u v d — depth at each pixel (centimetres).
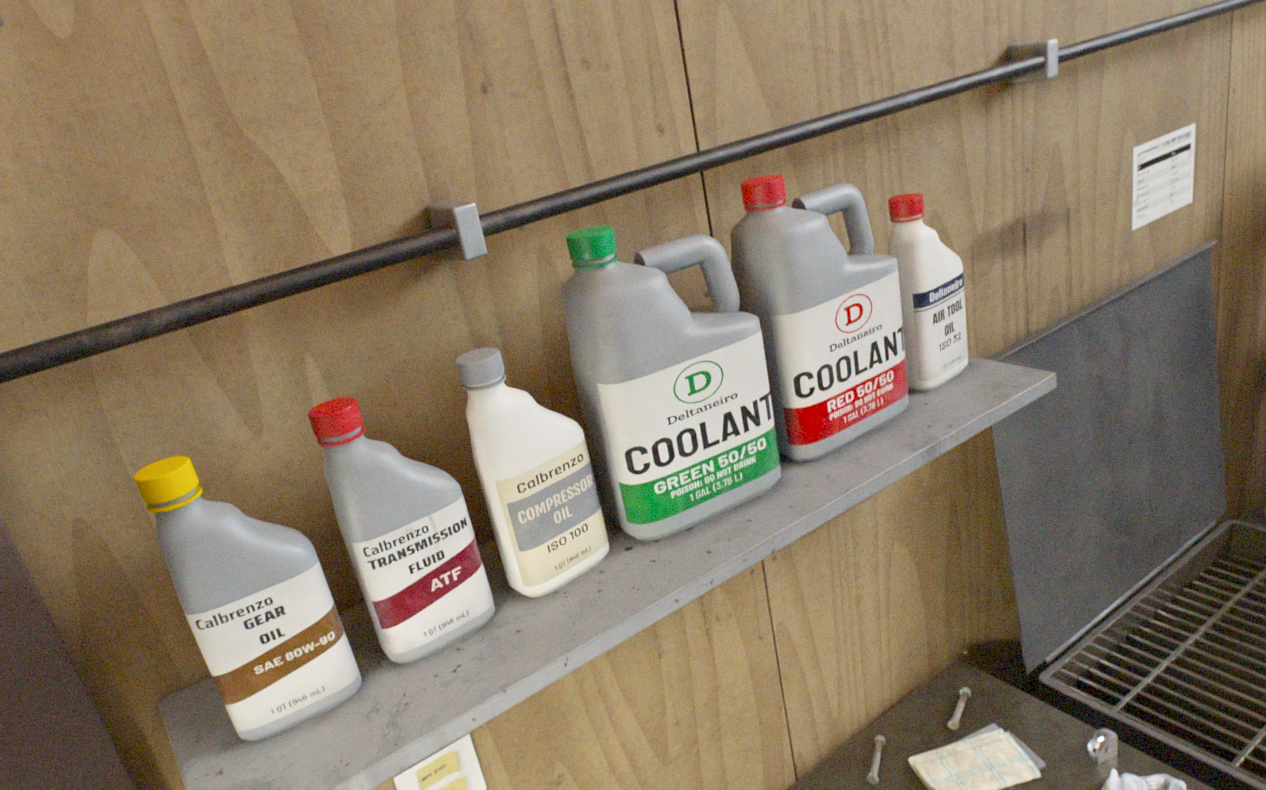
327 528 88.4
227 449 81.6
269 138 78.3
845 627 137.0
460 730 73.1
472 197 89.7
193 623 69.8
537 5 89.3
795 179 112.9
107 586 78.4
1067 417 144.1
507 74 89.1
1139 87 151.1
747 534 89.9
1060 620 149.4
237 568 69.7
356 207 83.6
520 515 82.7
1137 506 158.4
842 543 132.5
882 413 104.8
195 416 79.6
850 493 94.1
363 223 84.3
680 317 86.2
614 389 85.2
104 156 71.8
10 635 72.4
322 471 86.9
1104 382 148.6
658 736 119.6
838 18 111.4
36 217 70.2
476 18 86.2
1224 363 190.0
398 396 89.7
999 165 134.7
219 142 76.2
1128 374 152.2
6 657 72.6
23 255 70.2
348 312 85.2
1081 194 148.1
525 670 76.5
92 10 69.5
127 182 73.1
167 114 73.6
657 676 117.2
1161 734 131.4
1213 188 172.1
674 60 99.5
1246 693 144.4
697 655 120.5
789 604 128.8
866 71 115.8
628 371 84.7
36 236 70.4
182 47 73.3
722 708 125.4
